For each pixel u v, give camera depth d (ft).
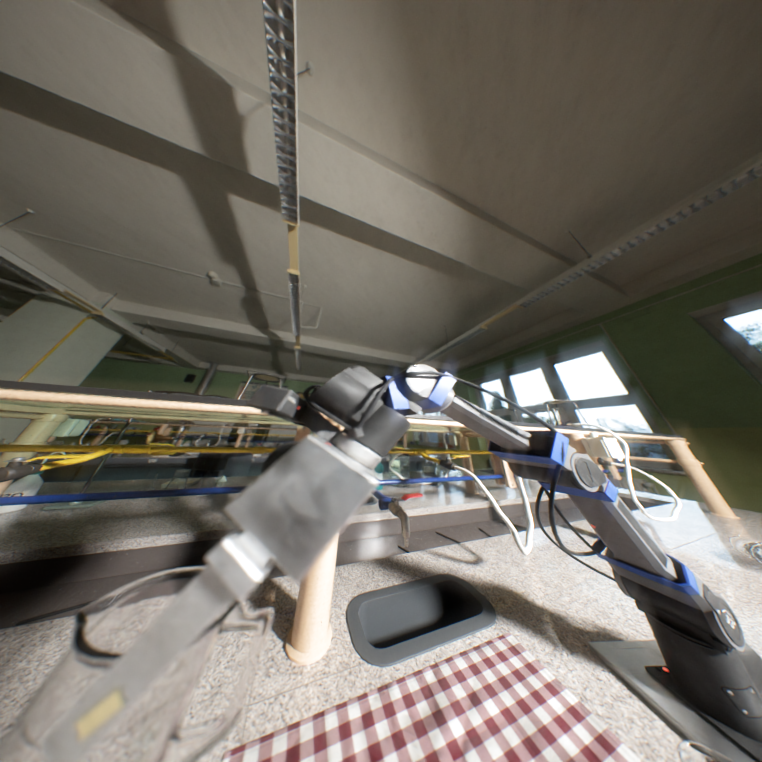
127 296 9.448
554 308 9.178
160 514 2.155
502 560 1.560
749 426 5.238
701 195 3.575
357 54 3.220
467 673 0.798
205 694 0.708
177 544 1.745
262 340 12.111
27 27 2.776
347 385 0.559
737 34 2.955
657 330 7.030
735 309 6.068
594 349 8.993
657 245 6.114
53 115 3.976
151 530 1.815
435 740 0.618
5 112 3.960
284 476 0.363
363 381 0.622
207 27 3.048
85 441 13.995
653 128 3.860
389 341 12.988
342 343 13.449
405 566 1.445
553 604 1.156
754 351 5.668
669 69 3.249
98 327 9.127
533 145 4.140
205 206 5.502
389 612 1.134
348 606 1.085
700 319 6.636
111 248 6.916
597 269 7.036
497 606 1.128
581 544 1.850
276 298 9.198
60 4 2.616
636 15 2.850
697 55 3.124
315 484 0.356
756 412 5.193
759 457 5.045
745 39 2.989
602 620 1.063
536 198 5.043
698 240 5.921
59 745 0.237
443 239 5.530
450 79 3.413
